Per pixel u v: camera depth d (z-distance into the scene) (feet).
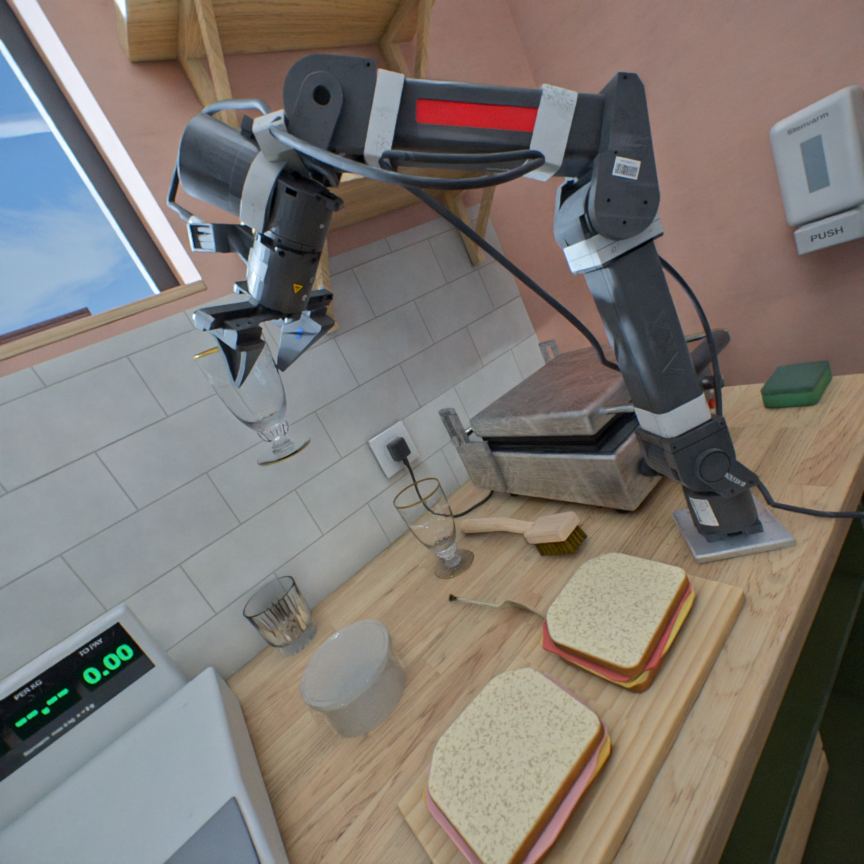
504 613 1.704
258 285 1.226
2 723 1.496
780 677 1.131
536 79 3.518
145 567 1.974
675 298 3.598
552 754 1.004
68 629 1.820
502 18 3.349
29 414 1.765
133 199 2.338
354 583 2.450
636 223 1.134
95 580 1.873
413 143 1.092
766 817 1.755
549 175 1.197
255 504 2.244
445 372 2.942
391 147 1.102
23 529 1.748
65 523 1.821
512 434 2.169
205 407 2.124
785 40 2.447
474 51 3.182
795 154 2.437
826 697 2.044
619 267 1.210
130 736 1.655
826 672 2.113
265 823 1.185
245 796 1.199
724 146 2.875
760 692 1.067
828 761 2.655
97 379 1.890
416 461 2.799
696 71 2.787
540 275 3.534
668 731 1.037
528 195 3.473
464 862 0.980
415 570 2.284
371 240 2.681
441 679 1.549
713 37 2.651
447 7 3.049
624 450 1.773
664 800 0.960
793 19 2.388
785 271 2.977
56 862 1.256
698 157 3.006
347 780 1.355
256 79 2.316
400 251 2.762
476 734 1.133
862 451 1.627
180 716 1.626
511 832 0.902
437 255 2.924
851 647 2.711
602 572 1.452
